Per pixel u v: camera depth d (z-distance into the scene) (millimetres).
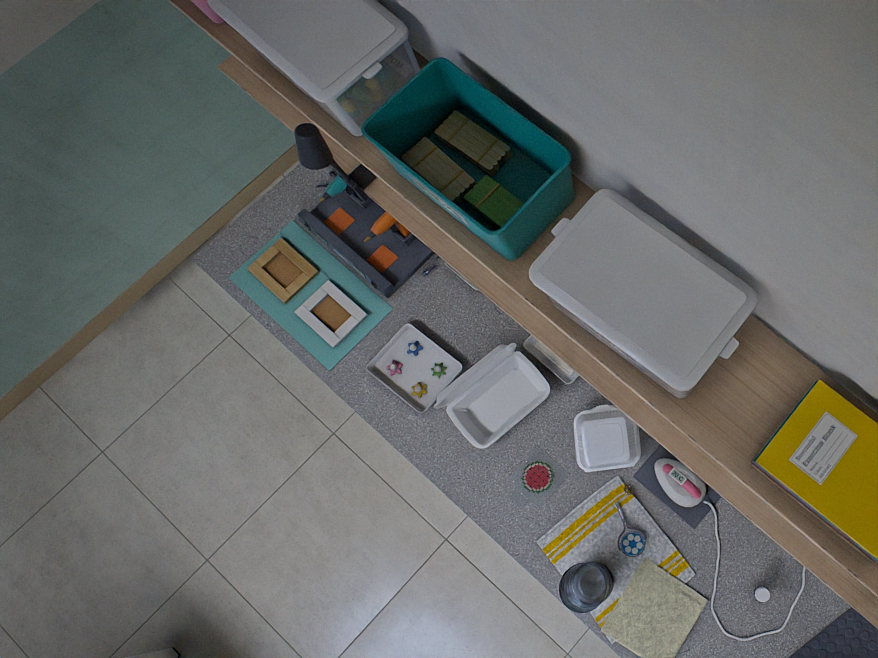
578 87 874
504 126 1093
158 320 2832
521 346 1897
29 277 2438
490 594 2564
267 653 2496
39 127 2157
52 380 2757
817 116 589
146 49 2257
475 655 2506
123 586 2550
